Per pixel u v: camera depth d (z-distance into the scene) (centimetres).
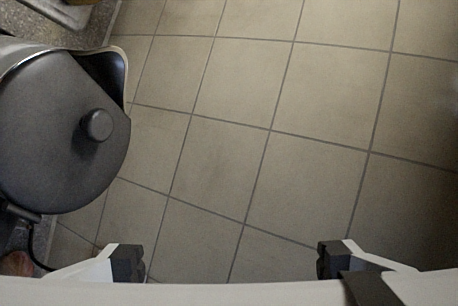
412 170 24.8
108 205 39.2
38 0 33.5
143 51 40.5
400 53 26.4
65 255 41.8
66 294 7.1
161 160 36.4
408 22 26.4
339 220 26.9
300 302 6.8
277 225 29.3
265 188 30.4
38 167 18.1
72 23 38.5
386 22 27.3
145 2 42.0
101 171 22.9
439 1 25.3
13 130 16.2
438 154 24.0
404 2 26.7
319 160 28.5
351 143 27.4
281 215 29.3
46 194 19.1
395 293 6.4
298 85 30.4
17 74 15.9
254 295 7.2
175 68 37.5
